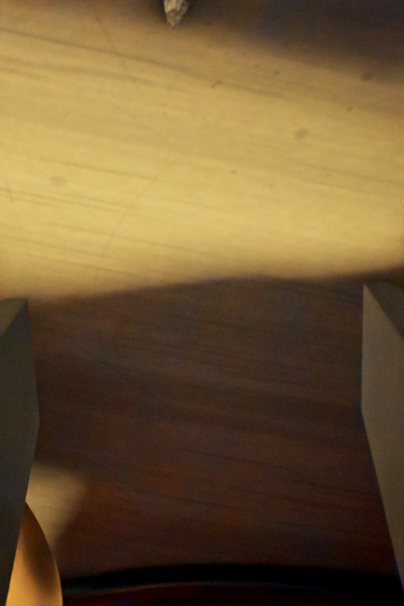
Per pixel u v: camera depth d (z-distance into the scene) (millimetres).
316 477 368
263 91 259
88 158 276
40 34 251
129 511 388
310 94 259
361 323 314
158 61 254
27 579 317
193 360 329
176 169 277
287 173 276
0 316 107
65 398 345
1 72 259
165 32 249
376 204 282
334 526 388
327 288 304
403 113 261
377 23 244
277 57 252
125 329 320
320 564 407
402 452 99
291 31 247
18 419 108
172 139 270
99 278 306
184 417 349
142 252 298
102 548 407
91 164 277
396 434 100
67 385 340
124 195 284
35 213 290
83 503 386
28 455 111
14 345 107
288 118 264
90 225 292
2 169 280
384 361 102
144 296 310
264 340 321
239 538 397
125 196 284
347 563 406
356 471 364
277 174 276
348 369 328
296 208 284
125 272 304
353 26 245
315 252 295
